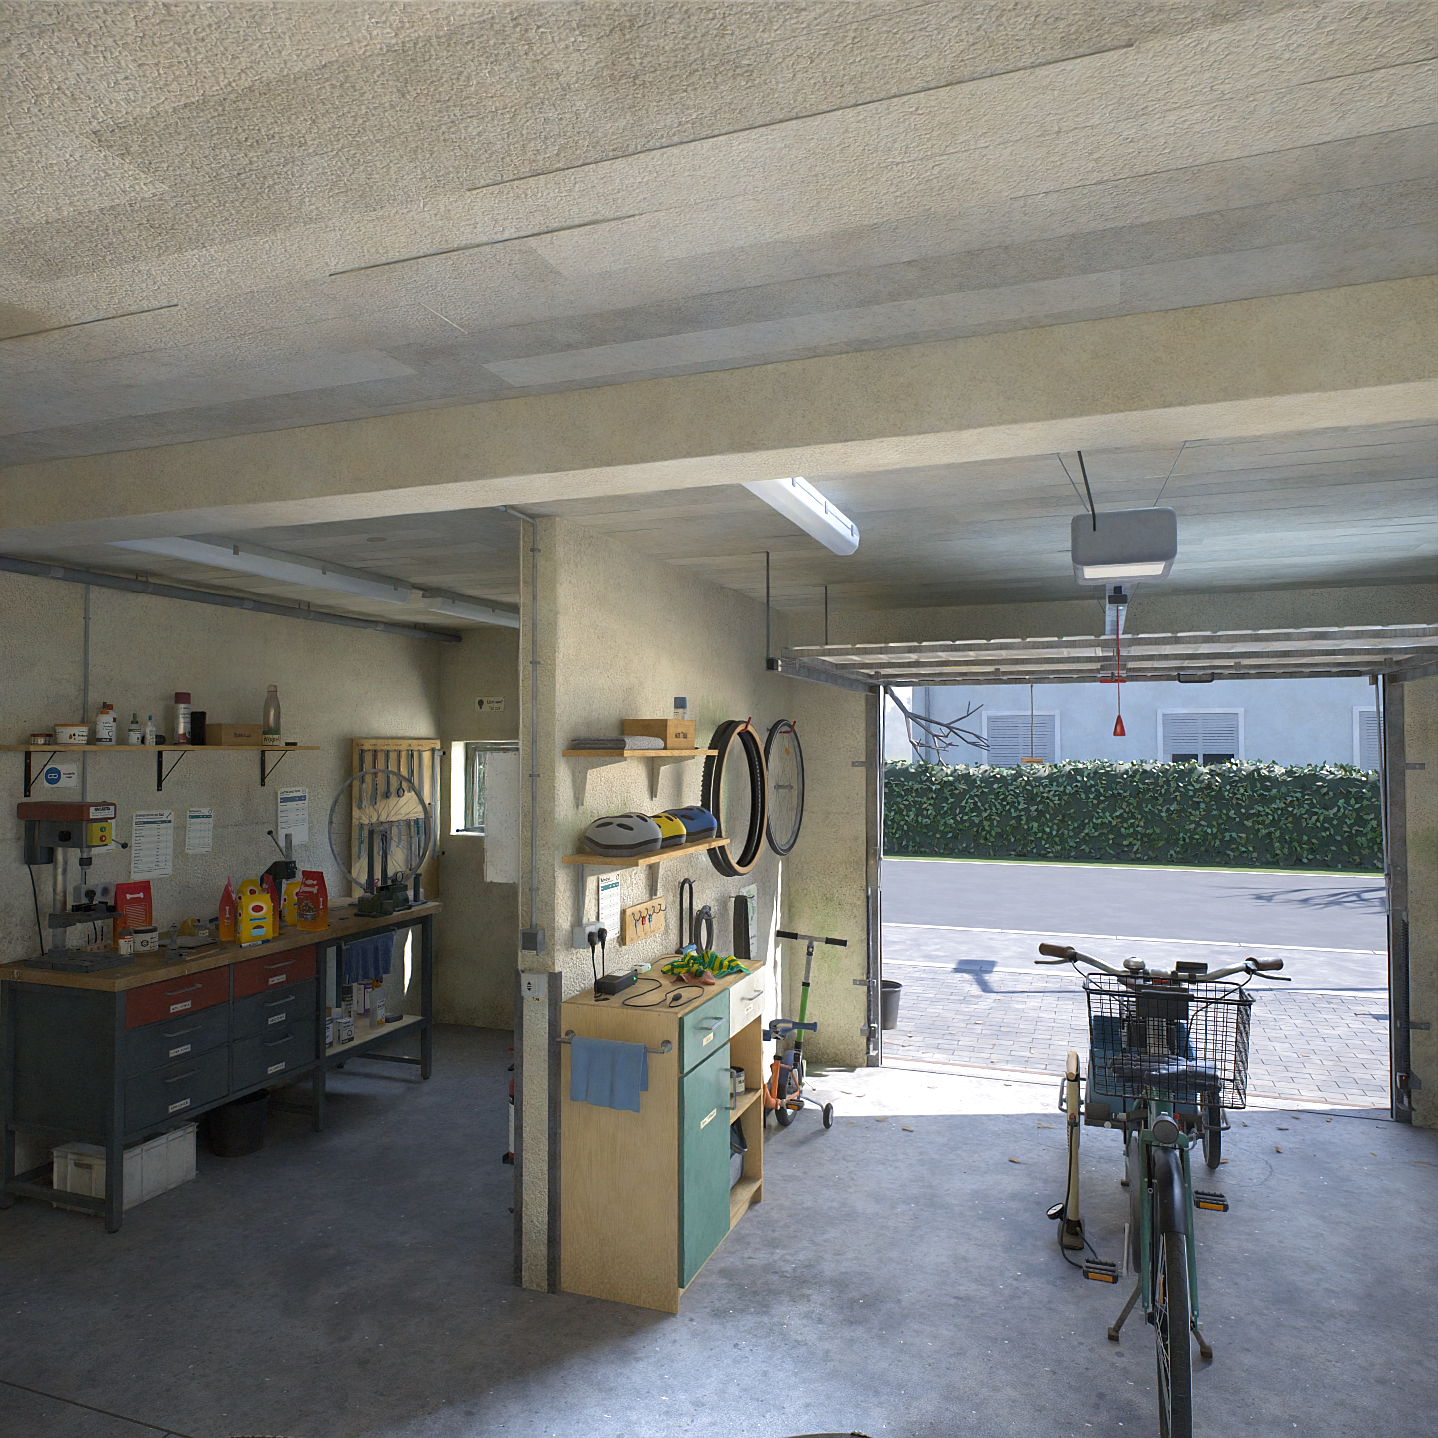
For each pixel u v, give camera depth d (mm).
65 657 4172
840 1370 2848
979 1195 3960
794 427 1982
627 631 3797
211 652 4856
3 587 3939
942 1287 3285
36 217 1451
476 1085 5260
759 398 2008
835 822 5636
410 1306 3177
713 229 1486
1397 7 1044
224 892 4369
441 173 1341
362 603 5311
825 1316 3118
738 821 4936
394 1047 5931
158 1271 3392
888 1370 2847
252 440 2442
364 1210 3838
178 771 4675
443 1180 4104
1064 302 1733
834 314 1779
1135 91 1176
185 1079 3942
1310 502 3149
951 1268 3405
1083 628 5221
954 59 1120
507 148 1285
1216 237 1512
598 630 3575
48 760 3971
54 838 3867
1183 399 1747
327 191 1384
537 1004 3296
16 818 3976
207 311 1765
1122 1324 3007
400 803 6090
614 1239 3210
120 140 1268
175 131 1250
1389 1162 4270
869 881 5590
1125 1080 2494
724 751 4381
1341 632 3255
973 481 2897
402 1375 2828
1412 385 1648
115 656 4383
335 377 2080
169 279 1643
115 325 1823
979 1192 3987
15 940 3967
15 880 3968
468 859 6431
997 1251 3519
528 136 1260
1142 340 1772
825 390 1963
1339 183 1370
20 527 2705
